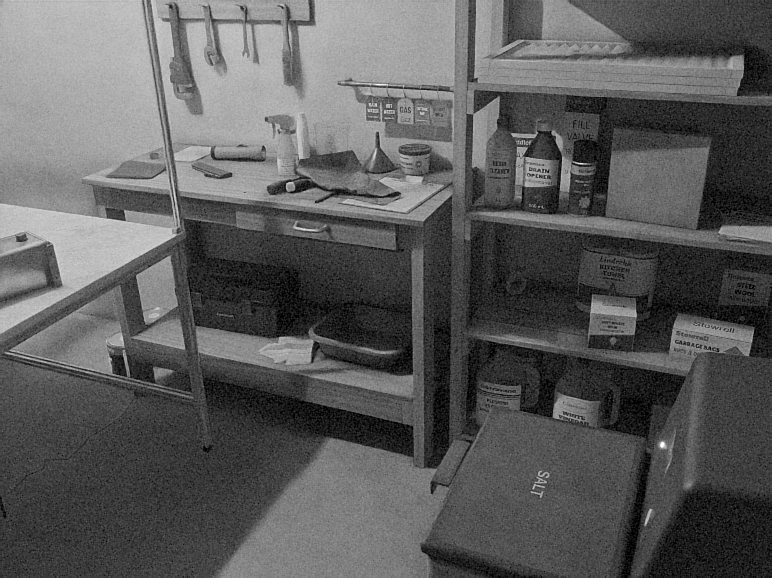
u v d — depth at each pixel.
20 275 1.865
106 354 3.208
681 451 0.848
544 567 0.887
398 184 2.361
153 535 2.232
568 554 0.905
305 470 2.485
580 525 0.948
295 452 2.572
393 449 2.574
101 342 3.304
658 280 2.395
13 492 2.421
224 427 2.712
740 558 0.771
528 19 2.230
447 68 2.386
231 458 2.551
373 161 2.491
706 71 1.736
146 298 3.347
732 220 1.984
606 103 2.179
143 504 2.355
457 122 2.023
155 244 2.167
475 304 2.695
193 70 2.764
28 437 2.686
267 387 2.611
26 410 2.840
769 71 2.008
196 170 2.568
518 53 2.047
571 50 2.092
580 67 1.841
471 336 2.280
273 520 2.277
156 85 2.073
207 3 2.608
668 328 2.269
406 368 2.544
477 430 2.461
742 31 2.026
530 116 2.344
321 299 2.961
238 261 2.902
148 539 2.217
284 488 2.407
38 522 2.293
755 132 2.113
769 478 0.762
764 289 2.148
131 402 2.872
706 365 0.967
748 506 0.744
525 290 2.529
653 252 2.227
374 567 2.099
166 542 2.205
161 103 2.086
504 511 0.974
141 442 2.644
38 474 2.499
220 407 2.827
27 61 3.061
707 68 1.733
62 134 3.148
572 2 2.163
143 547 2.189
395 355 2.471
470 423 2.497
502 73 1.923
